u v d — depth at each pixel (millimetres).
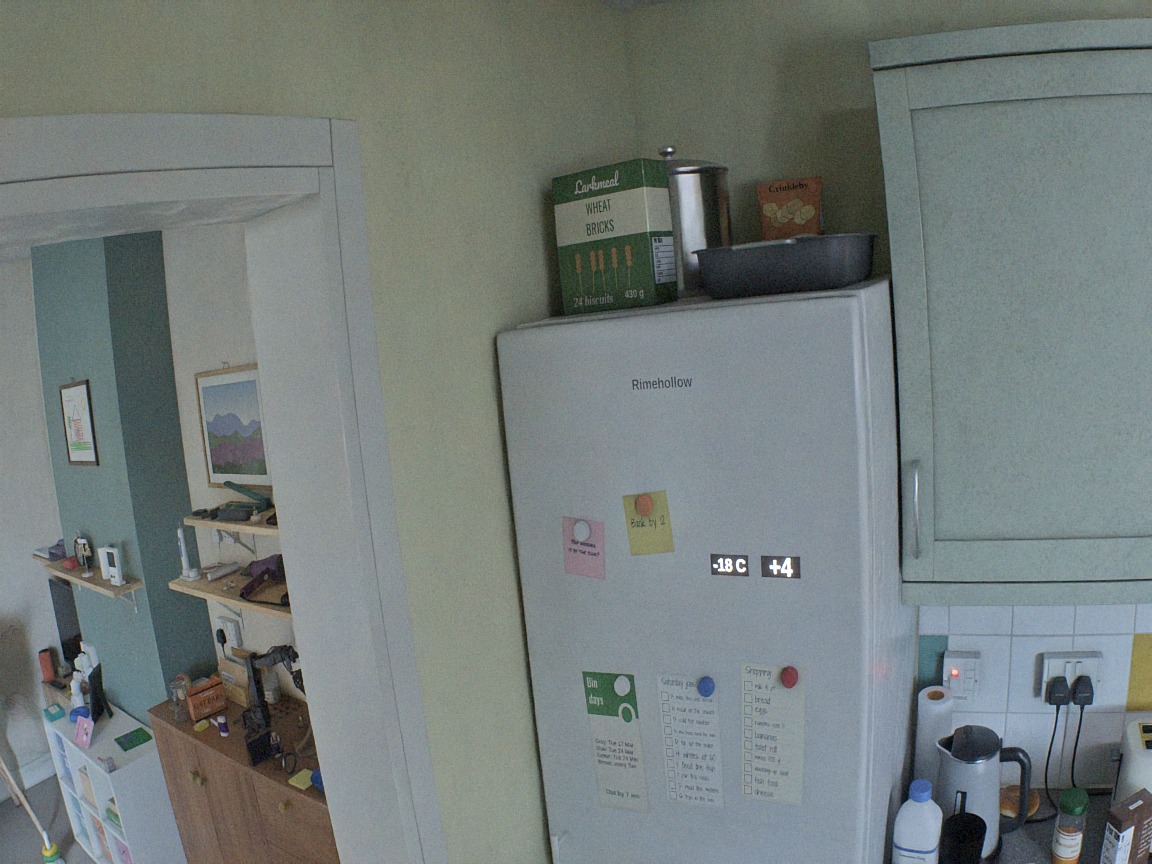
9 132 592
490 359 1310
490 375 1309
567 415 1241
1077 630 1405
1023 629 1474
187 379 2966
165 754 2753
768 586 1104
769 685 1123
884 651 1185
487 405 1301
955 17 1378
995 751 1295
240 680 2838
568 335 1219
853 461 1013
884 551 1163
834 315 999
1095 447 1104
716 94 1687
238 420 2782
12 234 671
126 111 729
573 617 1292
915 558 1272
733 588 1134
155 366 2936
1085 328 1089
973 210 1168
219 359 2814
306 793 2205
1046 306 1123
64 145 651
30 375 3958
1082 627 1398
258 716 2496
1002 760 1306
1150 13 1139
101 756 2808
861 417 1002
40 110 634
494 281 1322
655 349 1145
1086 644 1396
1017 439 1181
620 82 1742
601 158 1654
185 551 2831
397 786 1067
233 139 845
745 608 1128
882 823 1271
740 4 1620
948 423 1245
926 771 1514
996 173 1136
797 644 1091
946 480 1259
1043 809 1407
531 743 1389
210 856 2698
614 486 1215
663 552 1186
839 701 1067
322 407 1021
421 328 1163
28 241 733
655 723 1238
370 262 1071
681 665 1198
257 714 2496
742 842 1184
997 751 1300
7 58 592
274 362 1065
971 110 1141
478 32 1285
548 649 1330
